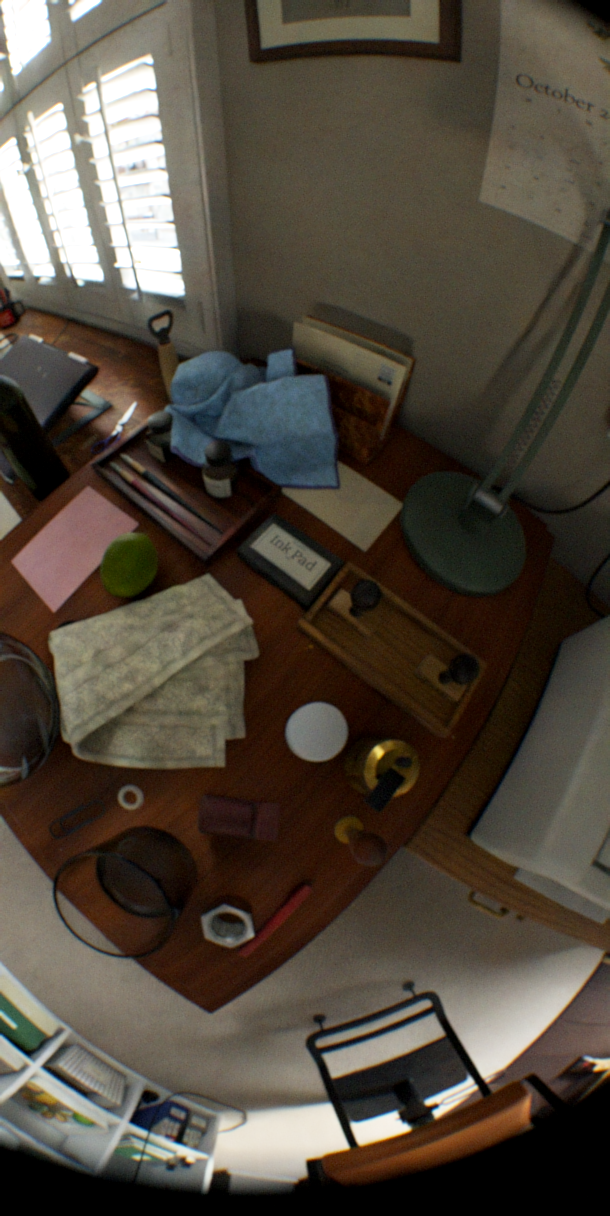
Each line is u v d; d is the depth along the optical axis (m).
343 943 0.635
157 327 0.702
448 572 0.347
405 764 0.216
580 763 0.201
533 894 0.221
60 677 0.285
